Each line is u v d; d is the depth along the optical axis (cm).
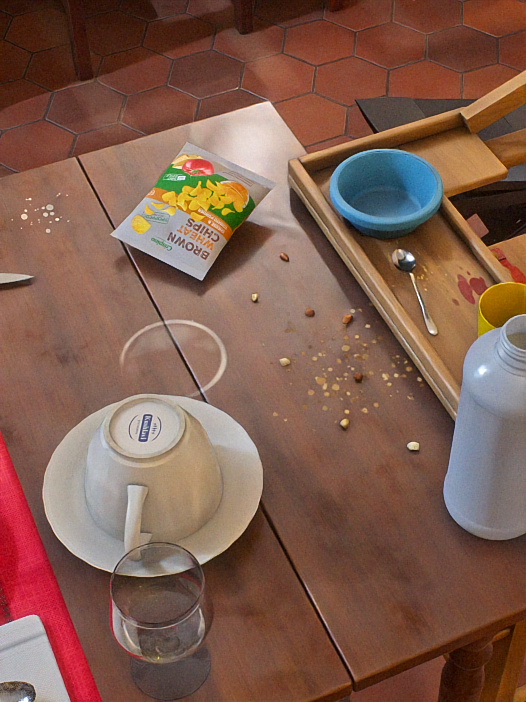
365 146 132.2
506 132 187.4
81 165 136.3
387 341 117.8
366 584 100.3
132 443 98.3
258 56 274.6
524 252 150.2
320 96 264.9
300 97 264.4
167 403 100.5
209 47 277.2
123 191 132.9
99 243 127.6
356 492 106.3
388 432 110.6
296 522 104.4
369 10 285.7
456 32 279.2
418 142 134.9
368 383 114.4
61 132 258.2
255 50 275.7
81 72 267.5
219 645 97.0
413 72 269.5
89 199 132.1
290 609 99.0
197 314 120.6
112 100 265.0
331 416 111.9
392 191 129.2
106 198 132.2
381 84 266.9
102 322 120.2
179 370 115.9
